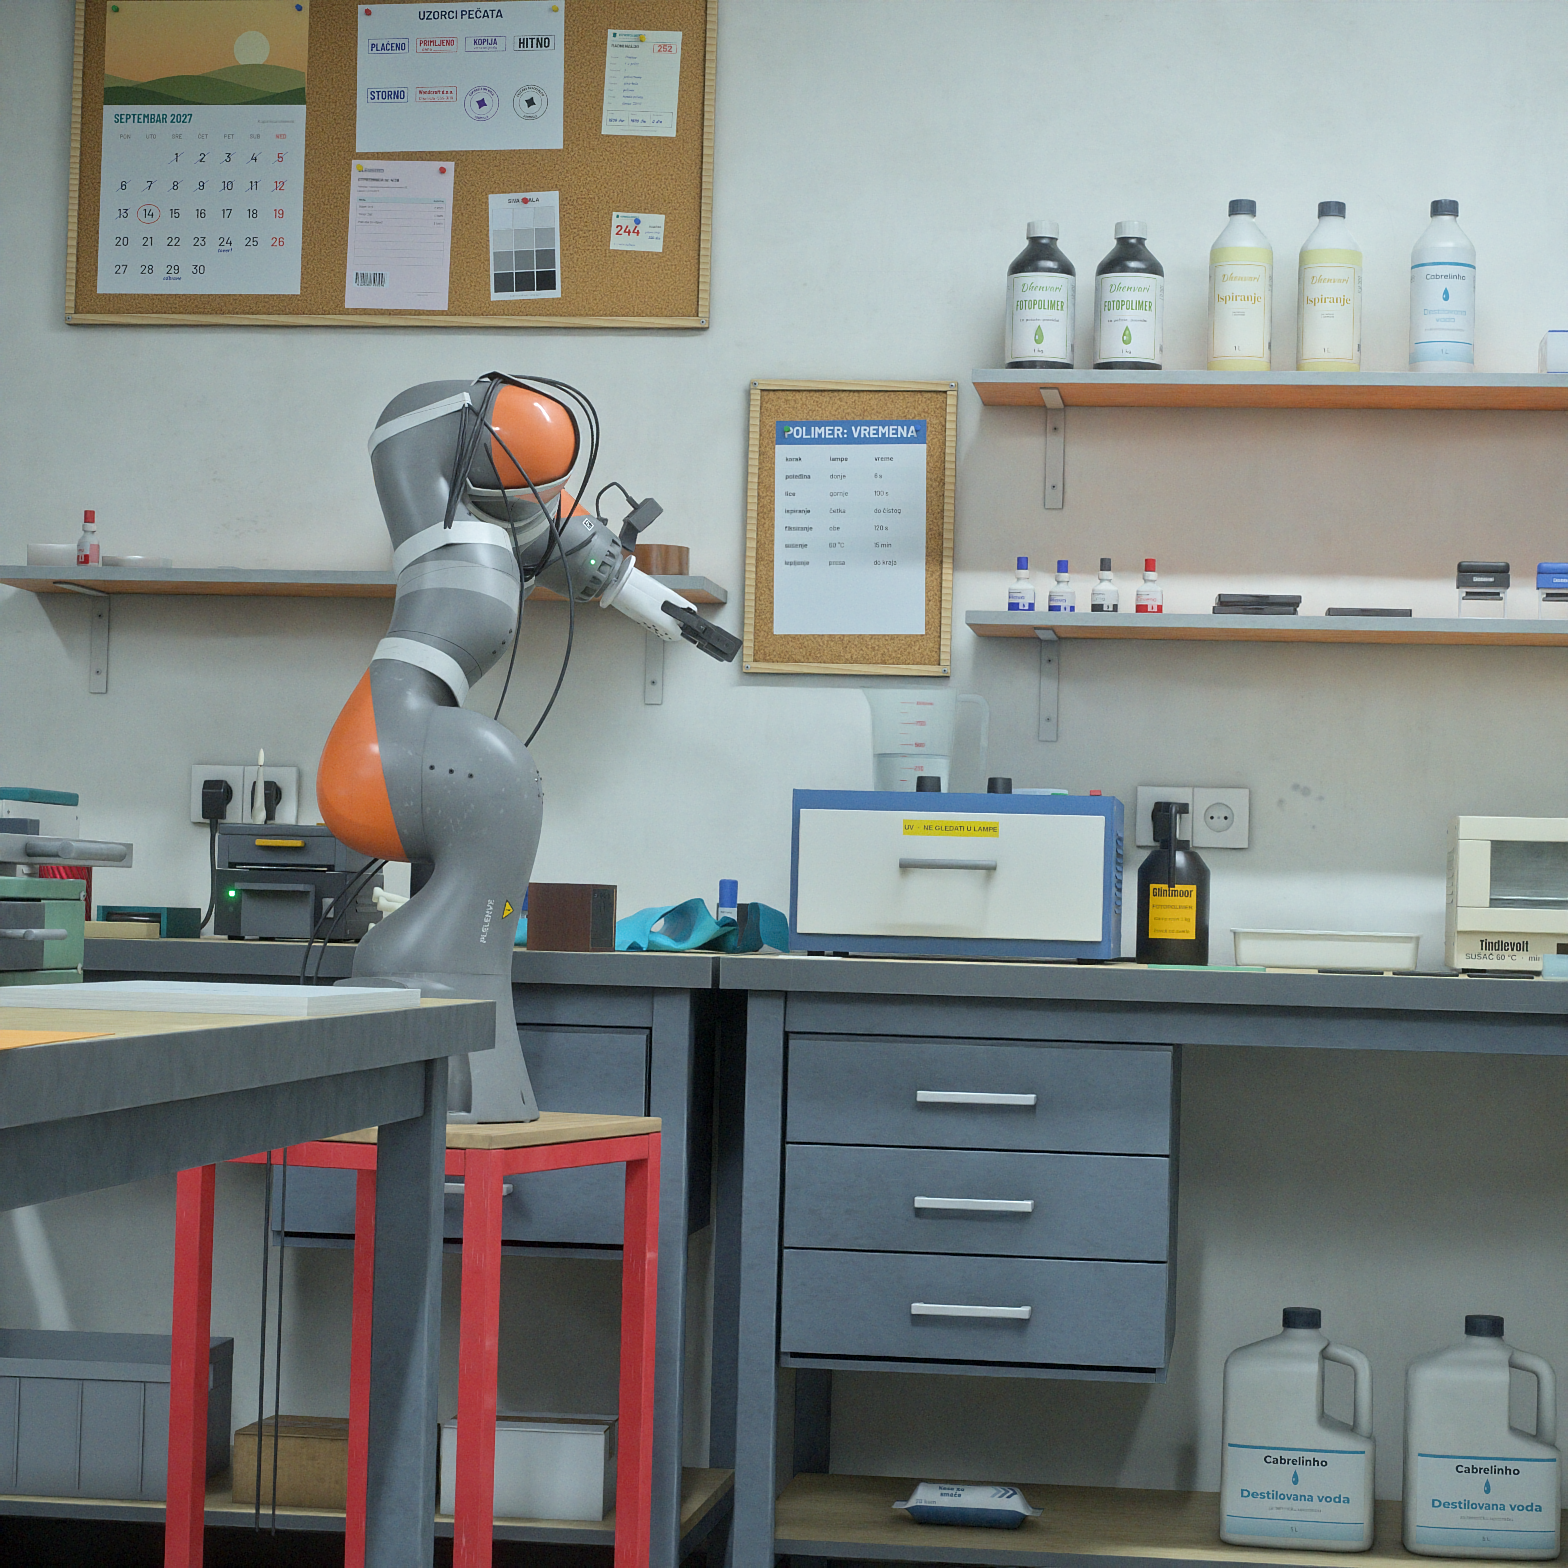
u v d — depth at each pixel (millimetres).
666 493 5098
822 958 4463
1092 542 5018
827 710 5057
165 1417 4558
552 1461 4505
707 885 5069
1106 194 5034
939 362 5055
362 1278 4172
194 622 5179
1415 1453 4412
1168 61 5030
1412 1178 4928
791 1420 5025
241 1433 4555
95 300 5205
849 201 5080
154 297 5194
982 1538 4446
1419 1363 4433
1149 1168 4318
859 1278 4358
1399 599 4961
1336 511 4976
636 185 5109
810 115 5092
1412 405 4931
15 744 5206
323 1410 5111
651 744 5087
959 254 5057
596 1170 4404
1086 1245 4324
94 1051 1872
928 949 4555
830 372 5074
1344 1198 4939
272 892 4656
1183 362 5011
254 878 4681
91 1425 4566
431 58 5154
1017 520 5032
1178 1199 4857
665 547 4939
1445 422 4962
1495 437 4952
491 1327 3694
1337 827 4960
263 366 5181
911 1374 5006
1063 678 5016
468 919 3883
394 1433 2785
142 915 4738
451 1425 4518
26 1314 5172
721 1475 4886
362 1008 2475
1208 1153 4965
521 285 5124
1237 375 4781
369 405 5158
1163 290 4901
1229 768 4982
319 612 5156
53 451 5216
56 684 5202
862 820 4557
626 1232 4044
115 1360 4867
